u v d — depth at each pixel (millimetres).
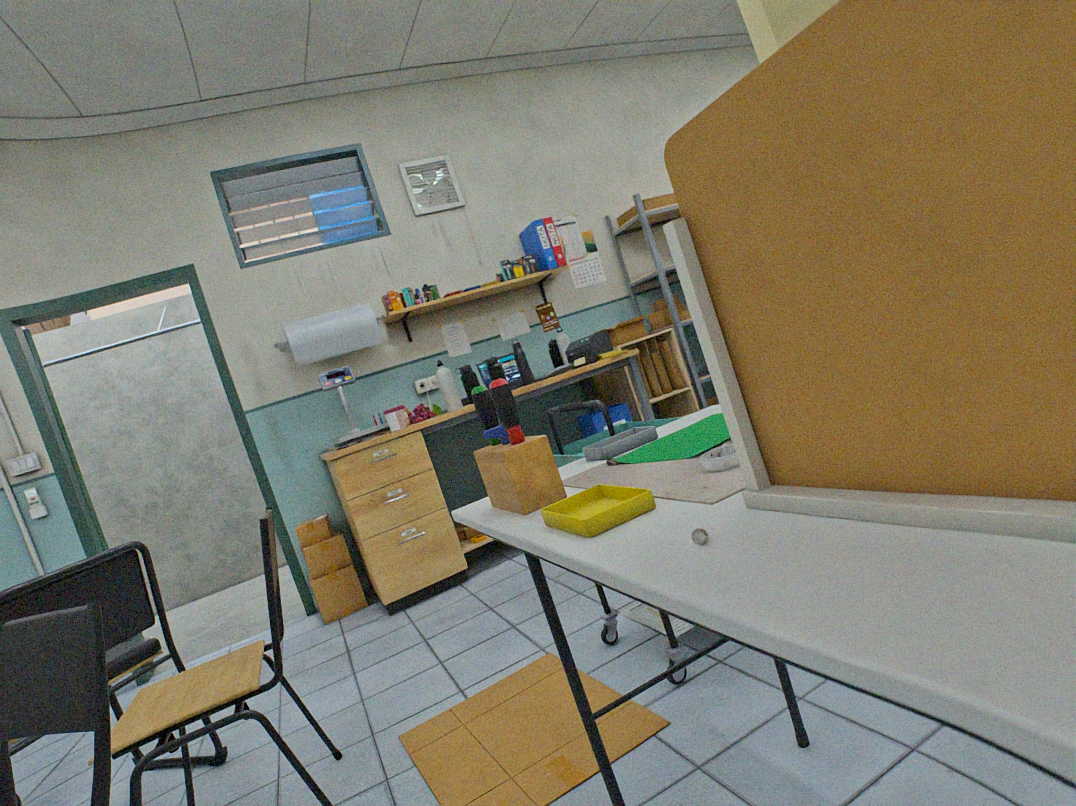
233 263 3530
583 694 1078
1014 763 1054
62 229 3212
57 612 1010
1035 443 355
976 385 378
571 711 1682
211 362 5326
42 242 3175
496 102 4209
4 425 3059
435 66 4002
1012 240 332
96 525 3313
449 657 2325
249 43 3116
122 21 2711
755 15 2174
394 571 3029
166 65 3051
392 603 3071
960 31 323
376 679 2338
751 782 1204
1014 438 366
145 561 1916
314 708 2243
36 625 1042
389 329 3831
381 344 3806
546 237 3969
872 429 462
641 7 4091
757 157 475
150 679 3236
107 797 908
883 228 402
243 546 5312
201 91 3369
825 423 501
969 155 338
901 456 446
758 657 1649
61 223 3212
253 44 3136
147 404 5114
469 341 4013
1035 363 342
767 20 2138
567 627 2244
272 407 3553
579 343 3701
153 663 1893
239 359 3507
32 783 2453
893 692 286
